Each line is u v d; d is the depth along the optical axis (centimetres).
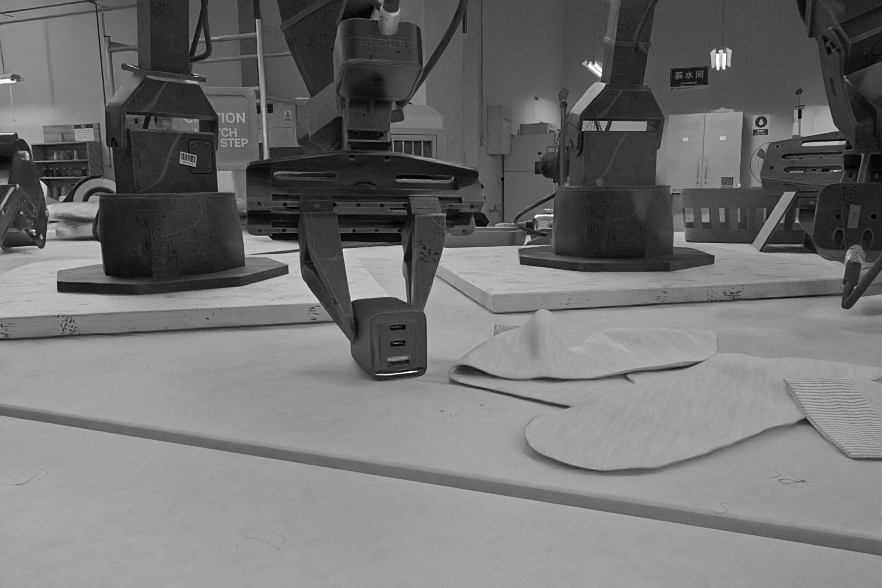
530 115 833.4
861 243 44.1
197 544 21.0
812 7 45.8
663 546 20.6
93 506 23.6
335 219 40.8
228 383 37.8
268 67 730.8
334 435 29.9
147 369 40.8
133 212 61.4
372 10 52.5
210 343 47.2
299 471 26.2
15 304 53.9
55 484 25.3
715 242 113.2
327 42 50.0
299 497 24.0
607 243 71.6
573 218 73.4
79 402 34.8
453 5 517.2
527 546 20.7
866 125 45.5
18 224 110.8
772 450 27.6
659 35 936.5
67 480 25.7
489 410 32.8
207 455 27.8
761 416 30.2
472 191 45.7
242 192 739.3
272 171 43.0
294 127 703.5
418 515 22.6
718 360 36.6
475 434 29.8
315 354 43.8
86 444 29.2
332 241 40.4
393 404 33.9
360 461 27.4
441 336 48.4
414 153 405.6
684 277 63.8
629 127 969.6
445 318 54.6
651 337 42.7
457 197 45.2
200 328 51.6
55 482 25.5
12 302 54.9
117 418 32.4
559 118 980.4
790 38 881.4
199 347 46.1
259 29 439.7
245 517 22.7
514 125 772.0
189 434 30.5
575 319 53.6
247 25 720.5
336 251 40.3
